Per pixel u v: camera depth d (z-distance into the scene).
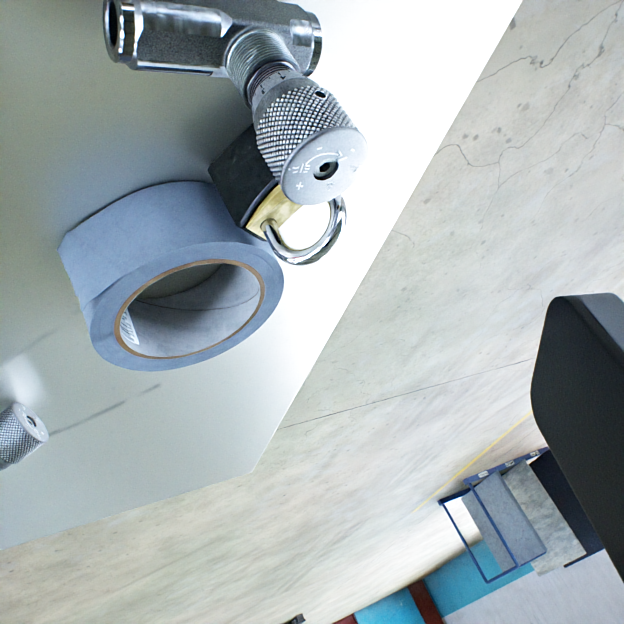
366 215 0.402
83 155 0.270
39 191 0.276
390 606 17.828
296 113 0.196
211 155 0.302
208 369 0.478
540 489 6.730
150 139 0.279
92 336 0.305
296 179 0.202
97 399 0.442
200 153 0.298
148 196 0.297
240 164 0.293
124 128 0.268
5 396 0.391
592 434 0.071
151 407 0.488
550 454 7.069
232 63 0.225
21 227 0.288
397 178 0.384
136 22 0.208
